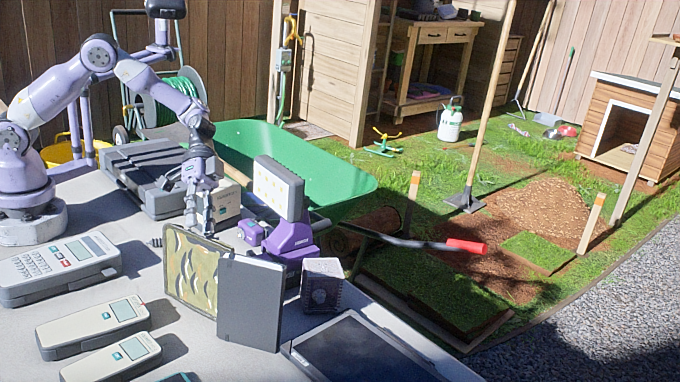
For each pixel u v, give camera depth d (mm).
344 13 3576
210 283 832
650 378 1922
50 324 758
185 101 993
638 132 4531
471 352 1936
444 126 4153
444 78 5250
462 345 1953
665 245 2948
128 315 796
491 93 2834
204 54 3598
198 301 863
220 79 3767
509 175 3683
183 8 1133
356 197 1741
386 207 2607
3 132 909
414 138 4187
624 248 2862
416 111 4532
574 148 4449
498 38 4659
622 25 4561
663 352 2063
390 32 4145
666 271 2682
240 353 795
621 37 4590
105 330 762
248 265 742
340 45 3675
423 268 2360
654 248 2908
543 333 2102
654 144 3708
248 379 750
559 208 2958
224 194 1090
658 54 4402
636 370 1948
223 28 3620
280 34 3781
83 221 1089
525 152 4155
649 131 2831
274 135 2289
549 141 4495
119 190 1234
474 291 2178
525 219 2983
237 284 761
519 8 5229
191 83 3121
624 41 4579
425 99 4633
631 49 4551
